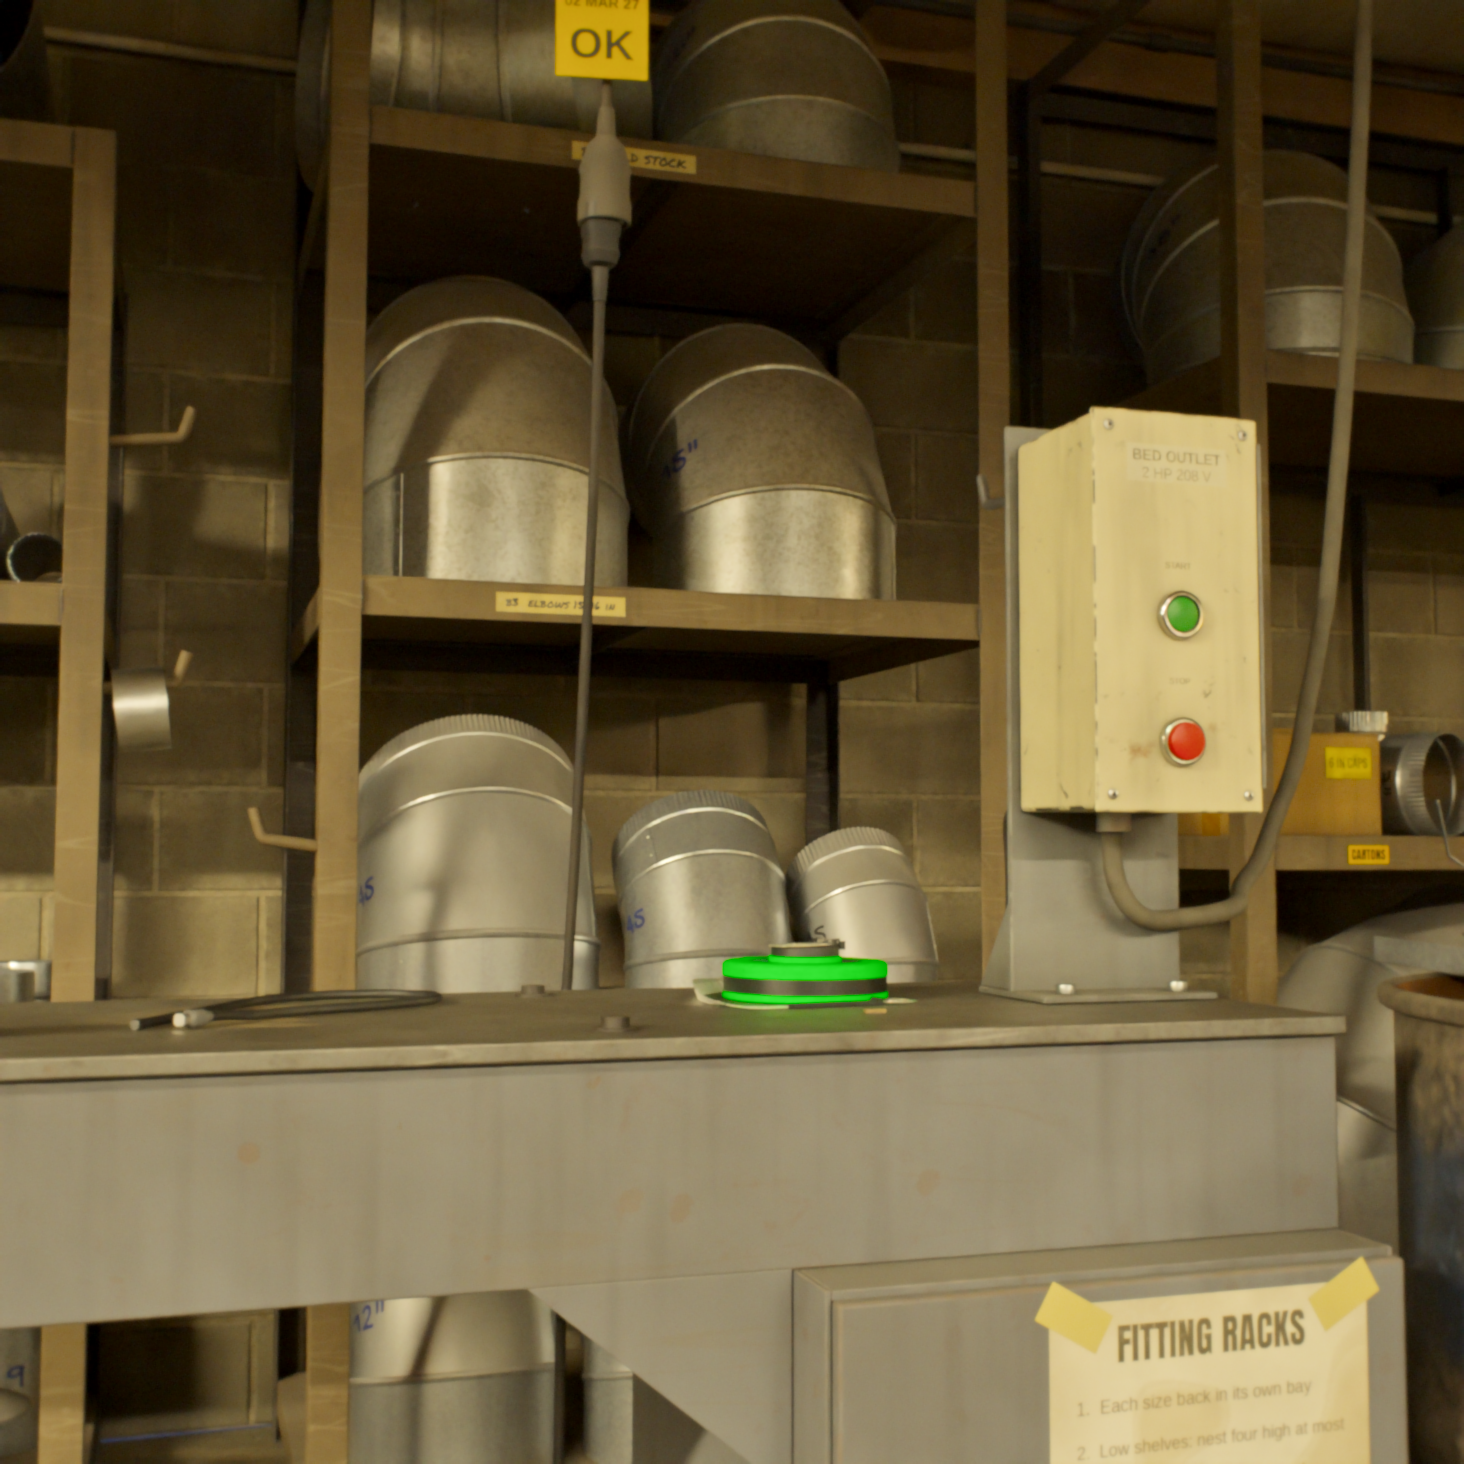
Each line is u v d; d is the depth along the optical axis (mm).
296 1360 2957
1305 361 2815
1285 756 2849
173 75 3080
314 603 2516
